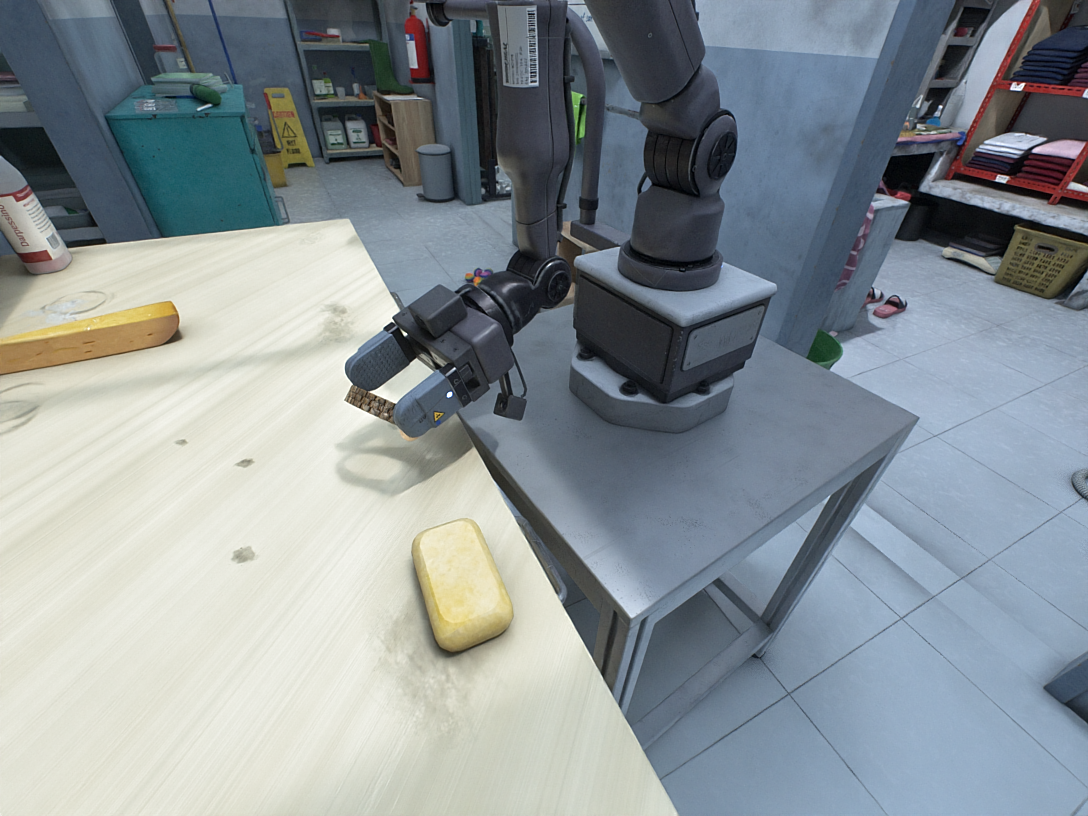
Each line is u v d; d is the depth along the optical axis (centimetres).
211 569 37.4
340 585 36.7
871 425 67.3
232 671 31.7
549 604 36.1
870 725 103.1
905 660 114.1
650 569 48.2
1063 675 105.9
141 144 164.5
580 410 67.8
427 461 47.3
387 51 396.2
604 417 65.9
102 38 181.1
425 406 38.0
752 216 146.8
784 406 70.0
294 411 52.6
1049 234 285.4
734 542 51.1
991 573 133.6
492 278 43.3
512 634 34.2
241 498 43.0
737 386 73.6
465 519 38.3
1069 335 244.8
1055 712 106.3
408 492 44.1
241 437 49.1
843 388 74.1
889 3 102.1
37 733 28.6
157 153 167.6
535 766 28.2
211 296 73.0
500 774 27.8
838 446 63.6
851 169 117.3
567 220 247.6
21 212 72.2
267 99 385.6
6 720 29.1
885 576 131.7
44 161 211.0
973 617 123.2
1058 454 173.3
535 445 61.8
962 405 194.7
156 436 48.8
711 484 57.5
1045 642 118.6
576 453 60.9
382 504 42.9
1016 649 117.0
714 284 59.7
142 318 59.6
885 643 117.1
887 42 103.8
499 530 41.2
